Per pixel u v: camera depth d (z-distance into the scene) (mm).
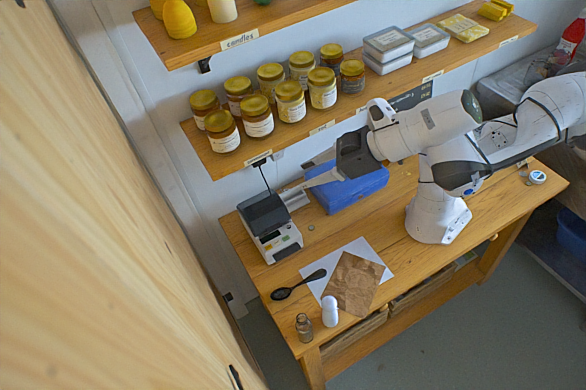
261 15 727
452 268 1735
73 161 298
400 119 721
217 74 990
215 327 727
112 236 300
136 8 792
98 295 204
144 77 897
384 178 1329
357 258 1215
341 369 1652
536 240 1860
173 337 330
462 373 1708
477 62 1539
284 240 1186
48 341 133
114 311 216
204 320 613
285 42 1029
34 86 296
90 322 176
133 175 668
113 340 192
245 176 1297
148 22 751
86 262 211
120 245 311
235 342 1050
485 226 1247
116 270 262
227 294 1731
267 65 995
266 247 1176
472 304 1896
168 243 670
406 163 1444
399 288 1143
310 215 1336
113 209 355
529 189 1322
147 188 808
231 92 941
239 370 754
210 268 1534
